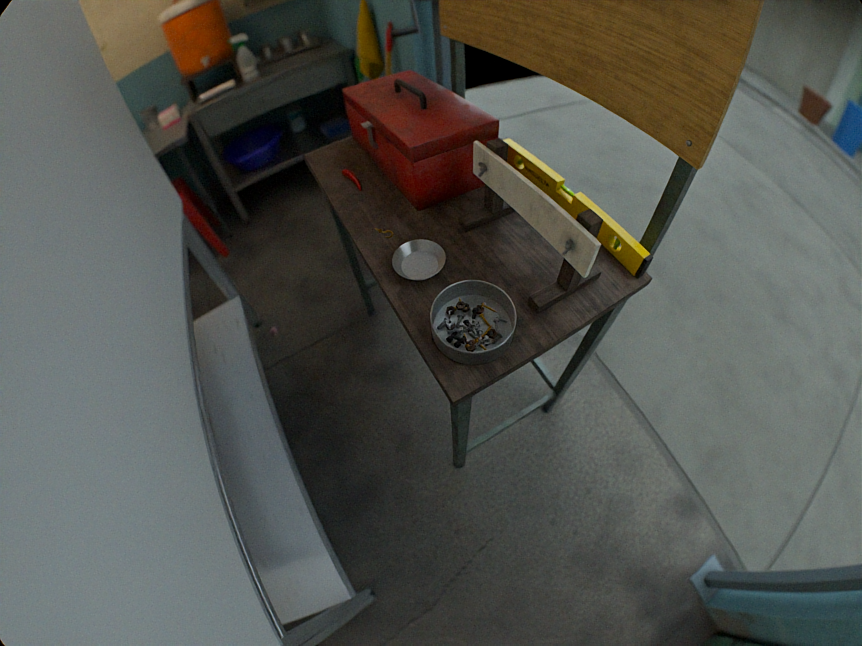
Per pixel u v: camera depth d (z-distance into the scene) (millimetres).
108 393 343
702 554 913
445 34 744
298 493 945
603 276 608
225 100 1291
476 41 668
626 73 417
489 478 1162
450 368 535
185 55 1112
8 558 94
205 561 363
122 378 388
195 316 1605
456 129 610
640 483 1094
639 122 453
